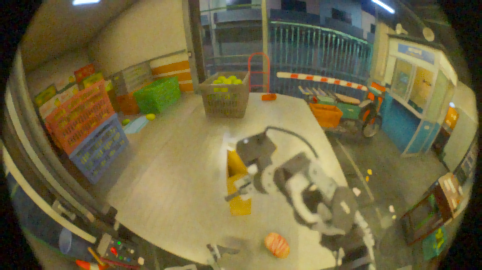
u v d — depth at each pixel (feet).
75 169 1.988
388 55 4.895
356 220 0.420
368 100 5.045
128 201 1.642
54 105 2.119
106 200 1.531
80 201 0.831
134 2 2.940
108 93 4.210
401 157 4.460
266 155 0.784
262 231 1.403
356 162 5.055
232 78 4.140
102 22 2.877
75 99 1.237
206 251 1.193
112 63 5.030
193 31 4.113
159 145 2.852
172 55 4.779
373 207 3.055
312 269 0.893
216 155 2.562
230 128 3.296
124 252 1.308
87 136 1.645
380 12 3.159
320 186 0.444
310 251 1.095
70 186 0.818
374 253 1.666
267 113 3.838
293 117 3.710
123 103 4.278
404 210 2.167
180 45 4.489
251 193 0.899
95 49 4.296
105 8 1.978
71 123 1.219
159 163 2.410
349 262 0.330
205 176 2.167
